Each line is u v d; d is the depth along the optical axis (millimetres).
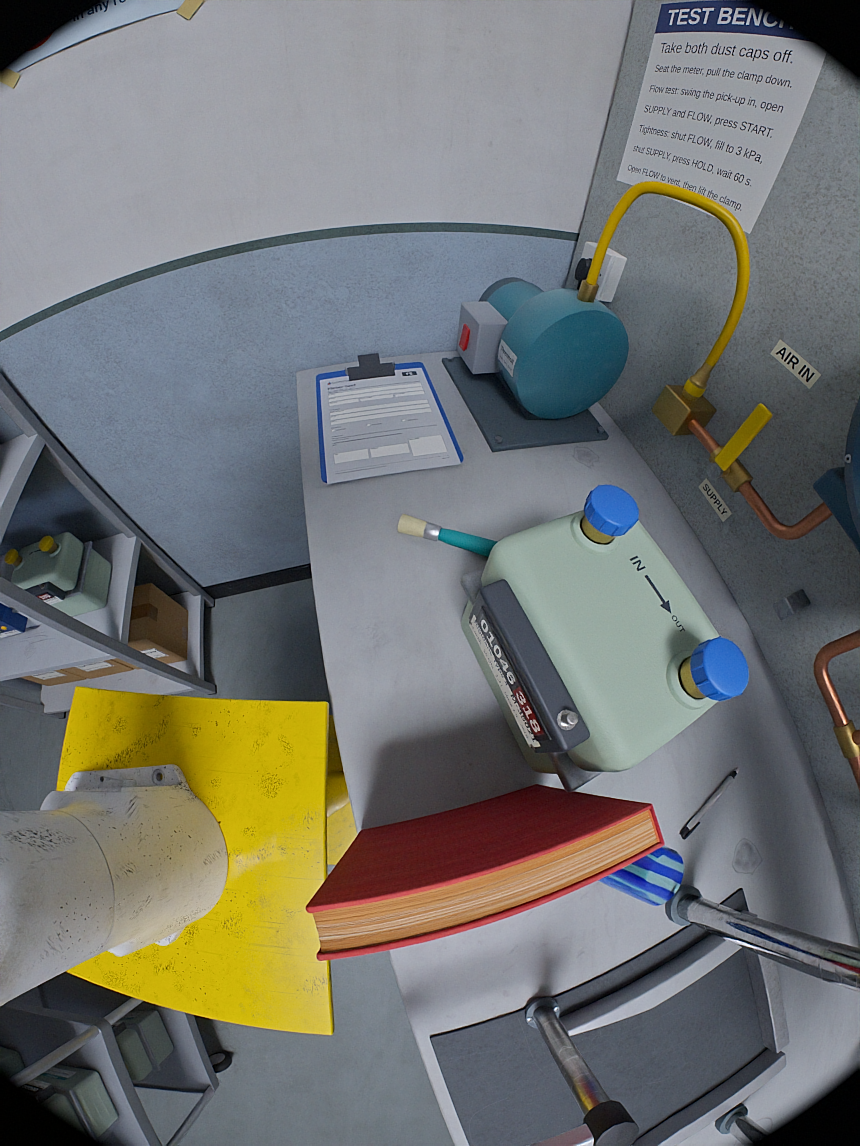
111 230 346
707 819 315
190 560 1143
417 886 142
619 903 277
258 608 1377
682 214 332
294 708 346
